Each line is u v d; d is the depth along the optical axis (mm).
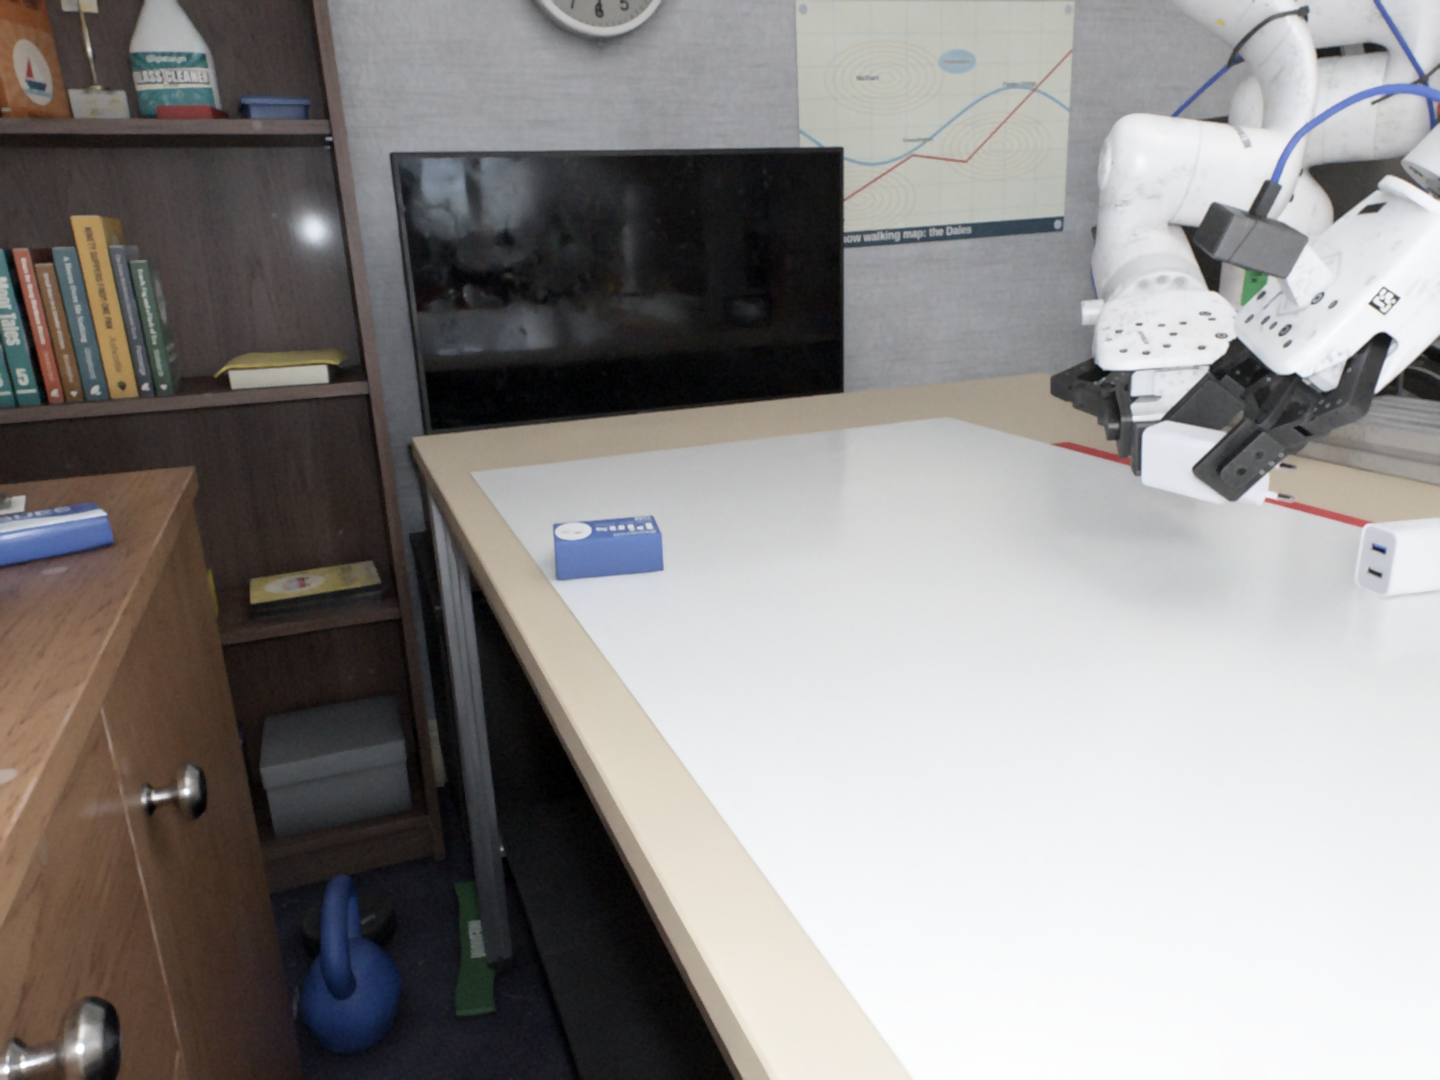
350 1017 1305
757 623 632
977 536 786
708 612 654
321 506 1746
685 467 1049
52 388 1396
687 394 1722
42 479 1592
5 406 1378
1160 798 429
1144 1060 299
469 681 1343
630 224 1614
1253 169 771
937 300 2079
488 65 1675
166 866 645
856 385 2066
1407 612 611
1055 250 2145
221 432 1662
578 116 1744
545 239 1575
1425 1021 310
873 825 417
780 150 1668
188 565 897
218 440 1663
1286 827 406
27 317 1396
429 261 1525
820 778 454
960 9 1931
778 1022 319
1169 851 394
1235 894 368
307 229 1627
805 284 1744
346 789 1678
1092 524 805
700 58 1789
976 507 864
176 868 673
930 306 2077
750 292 1713
